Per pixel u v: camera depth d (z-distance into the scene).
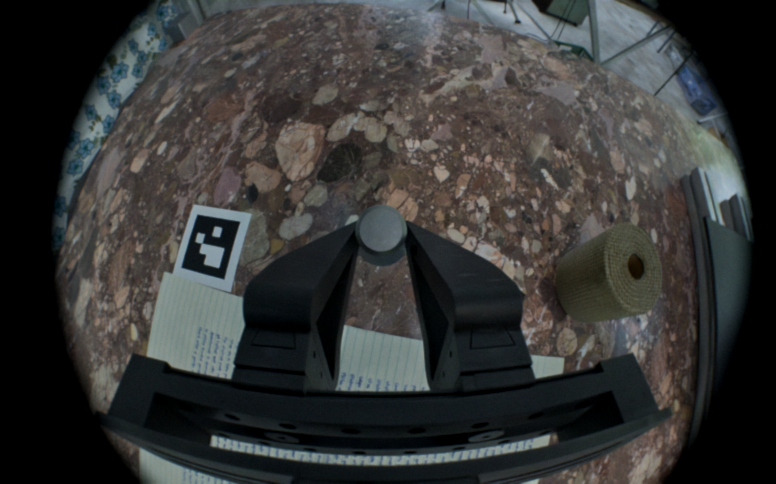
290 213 0.243
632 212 0.273
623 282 0.173
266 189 0.249
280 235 0.237
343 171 0.258
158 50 0.303
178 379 0.056
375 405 0.059
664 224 0.274
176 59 0.304
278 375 0.062
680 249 0.266
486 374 0.065
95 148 0.246
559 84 0.322
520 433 0.074
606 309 0.184
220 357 0.203
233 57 0.302
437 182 0.261
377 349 0.217
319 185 0.253
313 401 0.059
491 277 0.082
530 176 0.271
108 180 0.241
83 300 0.197
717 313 0.196
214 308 0.214
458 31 0.337
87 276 0.206
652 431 0.201
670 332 0.234
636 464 0.190
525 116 0.295
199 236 0.231
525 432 0.074
